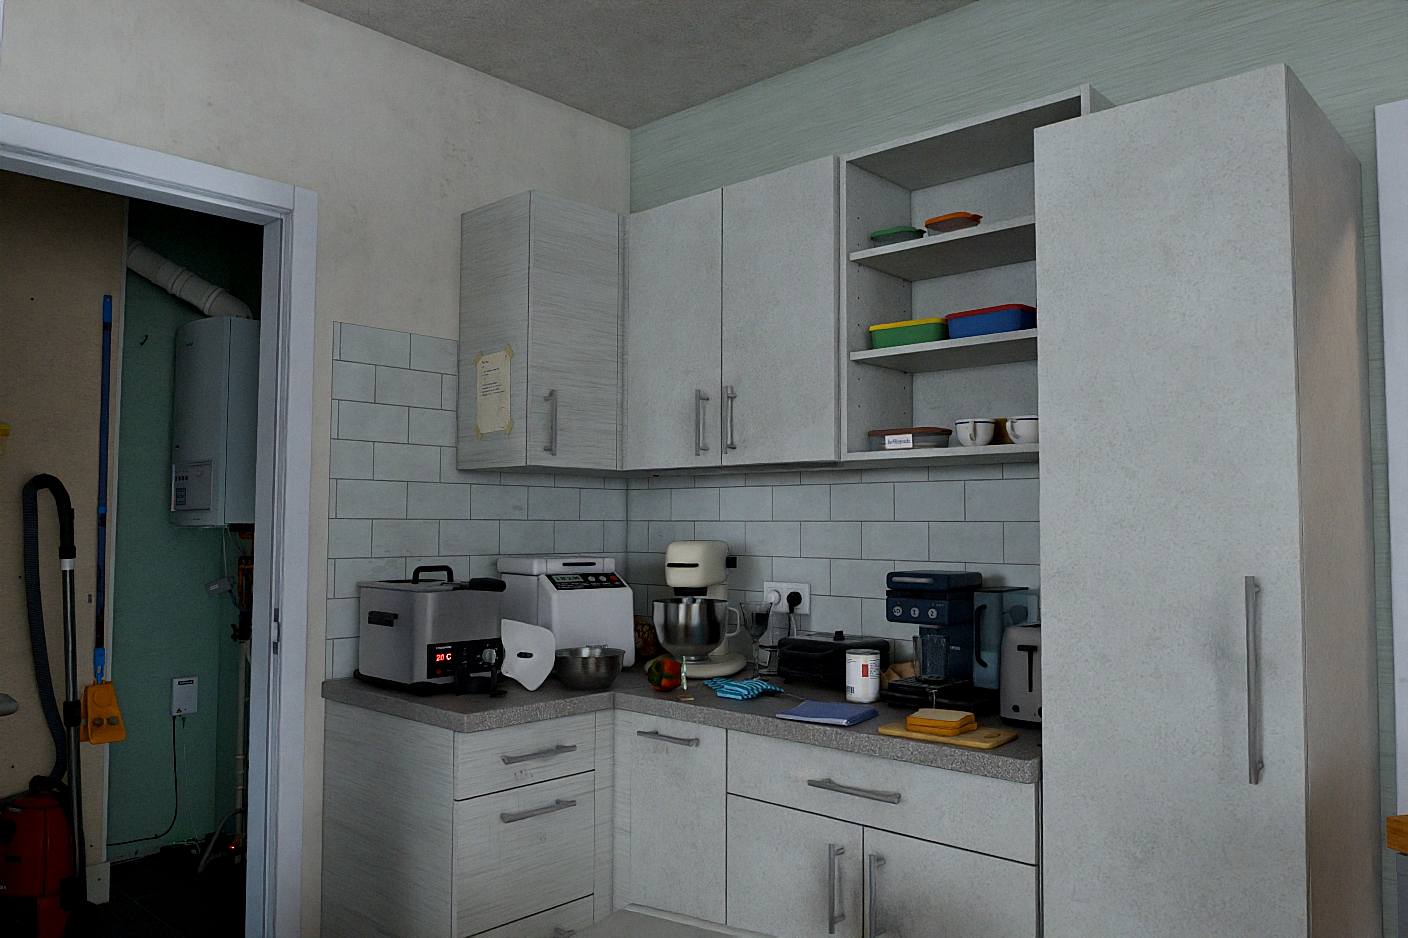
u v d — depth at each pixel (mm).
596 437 2759
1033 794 1725
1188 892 1551
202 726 4100
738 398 2545
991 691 2145
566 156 3148
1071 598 1696
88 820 3418
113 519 3509
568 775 2338
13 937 2941
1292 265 1497
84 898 2998
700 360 2639
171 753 4009
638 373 2795
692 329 2663
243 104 2410
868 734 1911
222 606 4150
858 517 2681
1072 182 1726
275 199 2447
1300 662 1462
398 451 2684
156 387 4016
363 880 2350
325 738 2497
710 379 2612
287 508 2444
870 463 2449
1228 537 1536
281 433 2465
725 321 2586
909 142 2263
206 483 3532
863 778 1956
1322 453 1594
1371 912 1779
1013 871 1743
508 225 2699
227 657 4097
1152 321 1626
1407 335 1863
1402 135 1880
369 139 2653
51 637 3358
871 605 2642
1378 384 1903
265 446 2495
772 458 2463
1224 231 1558
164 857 3911
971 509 2462
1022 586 2365
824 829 2012
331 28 2583
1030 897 1720
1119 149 1673
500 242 2720
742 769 2161
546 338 2643
